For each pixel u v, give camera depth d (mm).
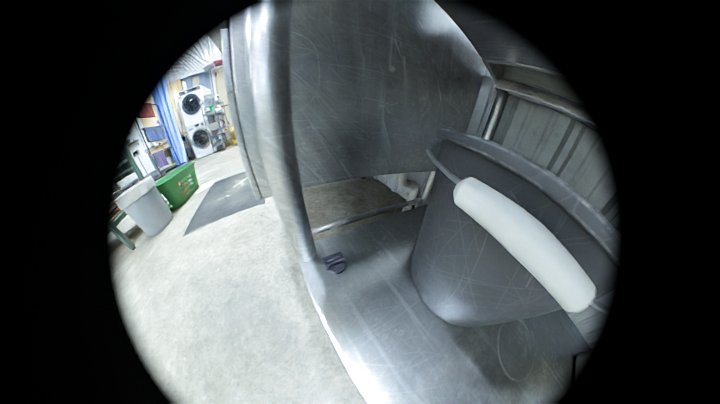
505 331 149
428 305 182
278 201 137
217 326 248
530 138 215
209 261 389
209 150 2165
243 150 144
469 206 56
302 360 256
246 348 238
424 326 168
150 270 243
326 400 194
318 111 165
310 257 225
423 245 173
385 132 250
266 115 74
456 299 125
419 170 391
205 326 232
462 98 253
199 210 600
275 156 102
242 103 100
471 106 288
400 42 112
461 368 121
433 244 144
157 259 295
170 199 509
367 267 233
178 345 149
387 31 92
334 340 148
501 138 295
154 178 1264
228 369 180
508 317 84
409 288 212
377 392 106
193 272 334
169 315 190
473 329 160
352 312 178
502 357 119
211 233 490
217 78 1333
